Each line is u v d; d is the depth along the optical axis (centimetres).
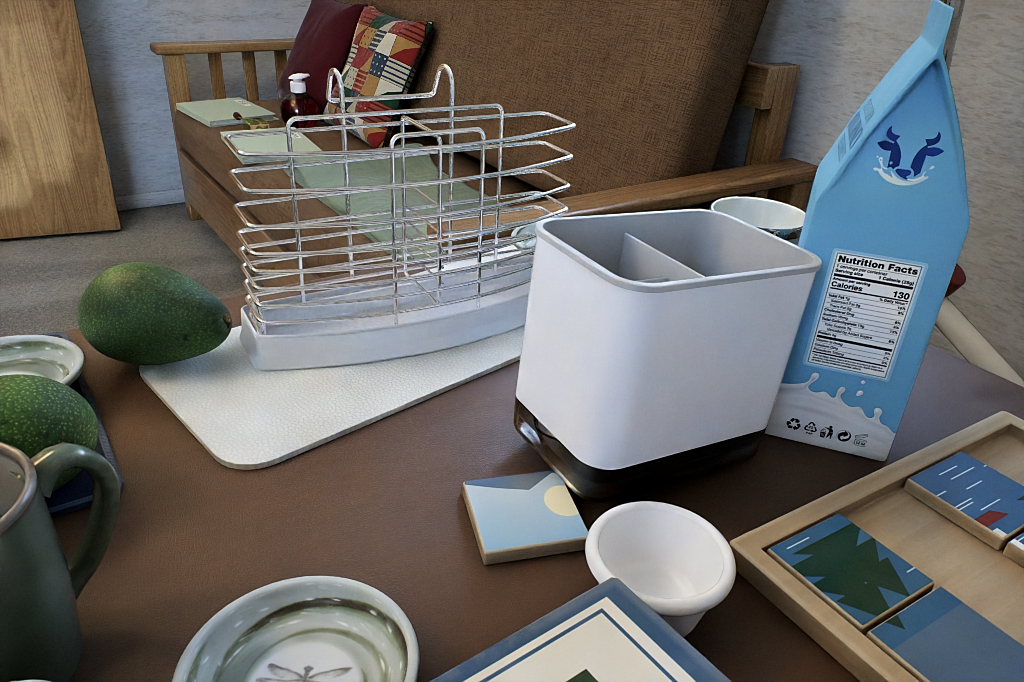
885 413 47.3
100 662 33.0
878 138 41.1
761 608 37.7
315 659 32.7
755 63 149.8
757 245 46.5
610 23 154.5
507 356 57.2
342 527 41.0
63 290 218.7
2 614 27.5
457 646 34.7
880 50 144.0
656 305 36.6
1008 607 38.0
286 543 39.7
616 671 28.2
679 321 38.0
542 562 39.6
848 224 43.2
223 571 37.8
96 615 35.1
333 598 34.6
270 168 52.5
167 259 241.4
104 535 33.9
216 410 49.1
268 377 52.8
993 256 136.1
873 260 43.5
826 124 156.6
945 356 62.0
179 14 261.4
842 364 46.9
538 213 122.5
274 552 39.1
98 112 259.9
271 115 234.6
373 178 185.3
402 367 55.0
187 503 42.0
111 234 256.7
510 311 60.2
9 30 221.1
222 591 36.7
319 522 41.2
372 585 37.6
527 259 67.9
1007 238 133.5
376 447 47.3
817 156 160.0
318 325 59.3
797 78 152.2
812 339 46.8
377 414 49.7
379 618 33.8
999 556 41.1
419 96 59.4
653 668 28.5
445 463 46.3
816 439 49.7
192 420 48.0
